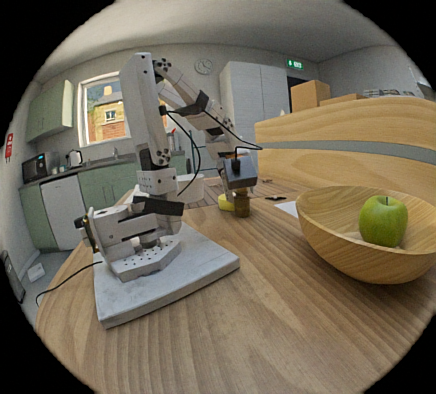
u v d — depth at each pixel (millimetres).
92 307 146
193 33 1585
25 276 934
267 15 1235
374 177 356
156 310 155
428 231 145
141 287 165
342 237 125
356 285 158
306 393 66
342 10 700
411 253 85
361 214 205
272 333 126
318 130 507
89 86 1673
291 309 148
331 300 148
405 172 271
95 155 1882
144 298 150
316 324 126
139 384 75
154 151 187
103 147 1892
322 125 485
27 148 1264
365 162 373
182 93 206
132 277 175
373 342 87
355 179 414
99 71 1558
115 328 126
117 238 182
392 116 266
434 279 106
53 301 135
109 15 671
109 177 1529
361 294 144
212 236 306
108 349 101
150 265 184
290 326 130
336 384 64
